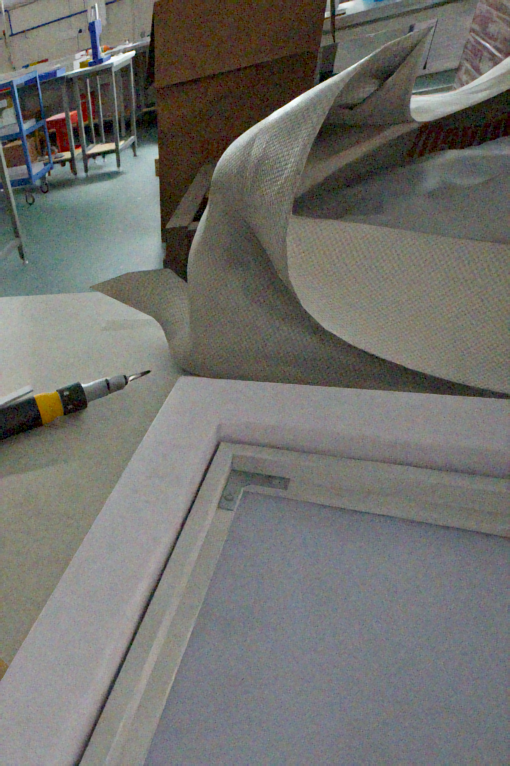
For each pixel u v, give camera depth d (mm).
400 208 446
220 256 493
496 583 294
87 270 2963
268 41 2186
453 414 334
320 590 316
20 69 5906
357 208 484
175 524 332
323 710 266
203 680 292
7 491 523
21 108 6593
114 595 292
